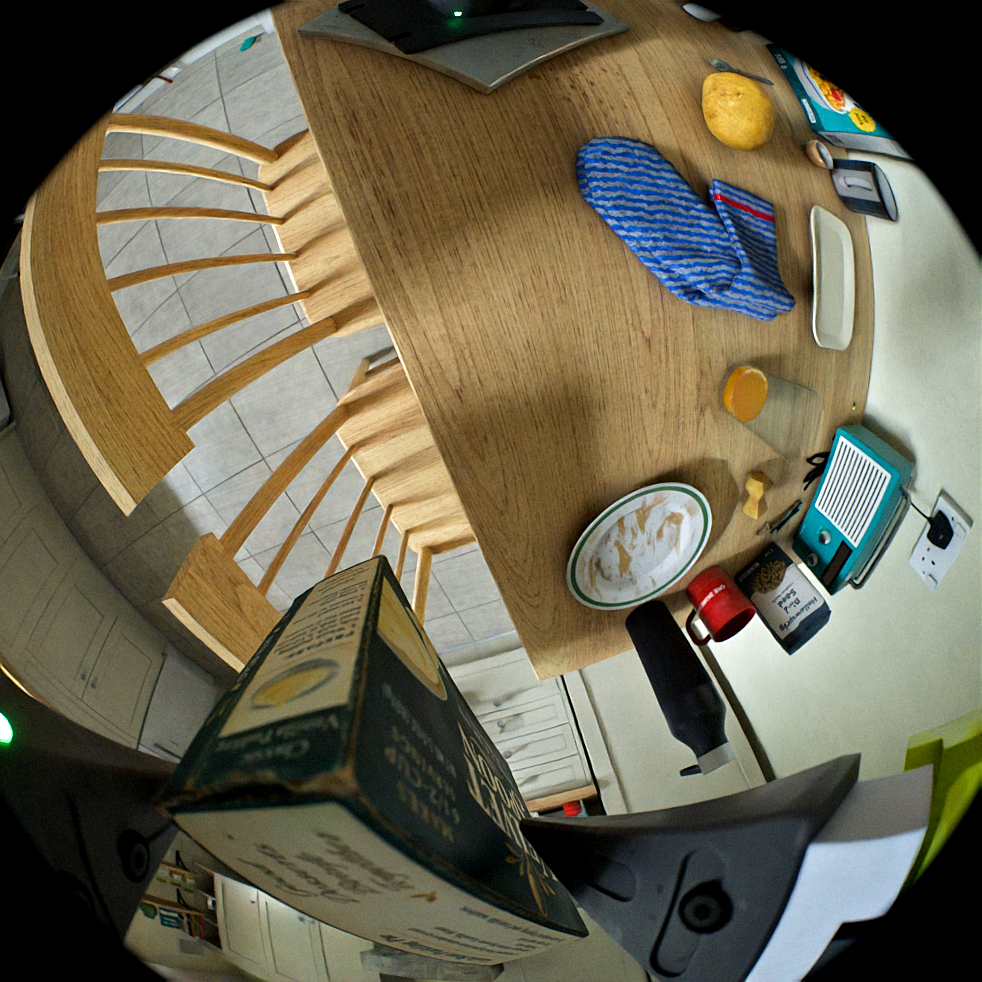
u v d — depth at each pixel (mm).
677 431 315
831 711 502
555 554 391
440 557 1368
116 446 124
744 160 130
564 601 447
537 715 1313
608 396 285
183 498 1004
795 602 388
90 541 977
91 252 66
